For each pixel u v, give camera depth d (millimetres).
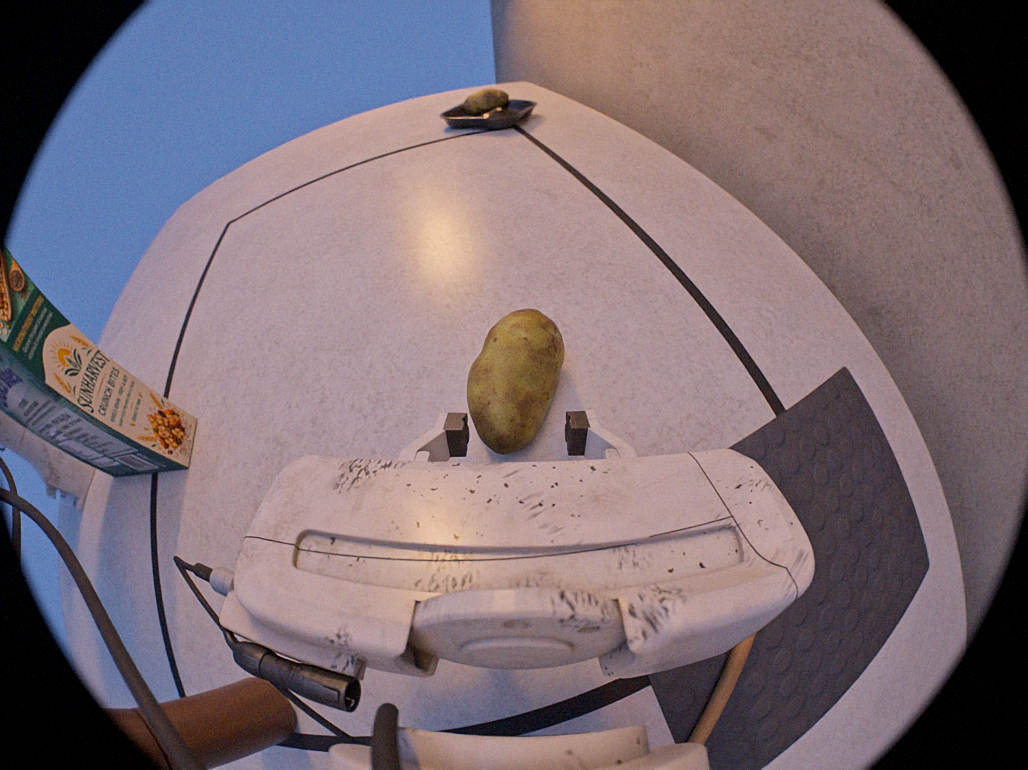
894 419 200
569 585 77
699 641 56
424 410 234
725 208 373
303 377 253
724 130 415
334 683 54
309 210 409
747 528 82
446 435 152
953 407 162
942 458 180
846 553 149
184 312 322
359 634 60
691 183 407
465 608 60
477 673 144
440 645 71
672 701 122
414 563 83
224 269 359
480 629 62
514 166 425
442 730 122
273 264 345
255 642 59
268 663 53
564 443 218
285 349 270
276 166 578
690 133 494
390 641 60
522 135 500
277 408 238
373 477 110
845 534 157
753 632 62
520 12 745
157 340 300
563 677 141
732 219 359
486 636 65
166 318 322
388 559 83
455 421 157
